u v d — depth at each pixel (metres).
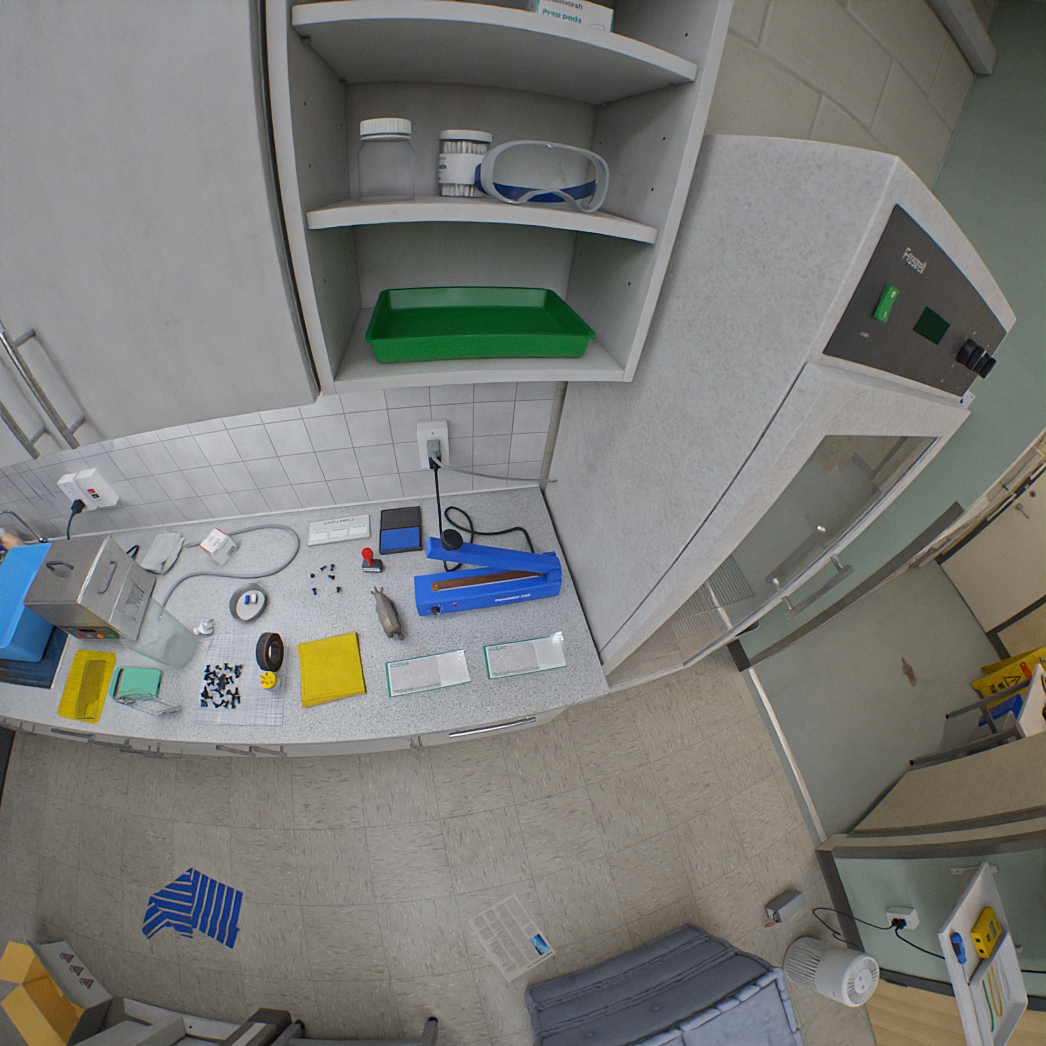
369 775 1.148
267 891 0.743
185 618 0.640
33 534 0.612
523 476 1.027
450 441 0.871
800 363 0.252
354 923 0.746
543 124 0.402
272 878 0.784
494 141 0.412
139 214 0.171
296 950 0.618
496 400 0.813
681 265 0.373
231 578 0.735
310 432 0.742
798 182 0.198
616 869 0.986
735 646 1.631
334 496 0.906
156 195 0.168
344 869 0.880
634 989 0.532
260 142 0.178
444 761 1.235
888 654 1.653
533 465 1.003
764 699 1.487
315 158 0.256
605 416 0.637
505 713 0.639
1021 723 0.632
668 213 0.323
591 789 1.208
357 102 0.320
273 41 0.126
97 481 0.588
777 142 0.198
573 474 0.825
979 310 0.225
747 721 1.414
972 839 0.399
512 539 0.927
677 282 0.388
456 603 0.748
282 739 0.531
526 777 1.227
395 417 0.779
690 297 0.372
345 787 1.096
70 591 0.421
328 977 0.576
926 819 0.656
